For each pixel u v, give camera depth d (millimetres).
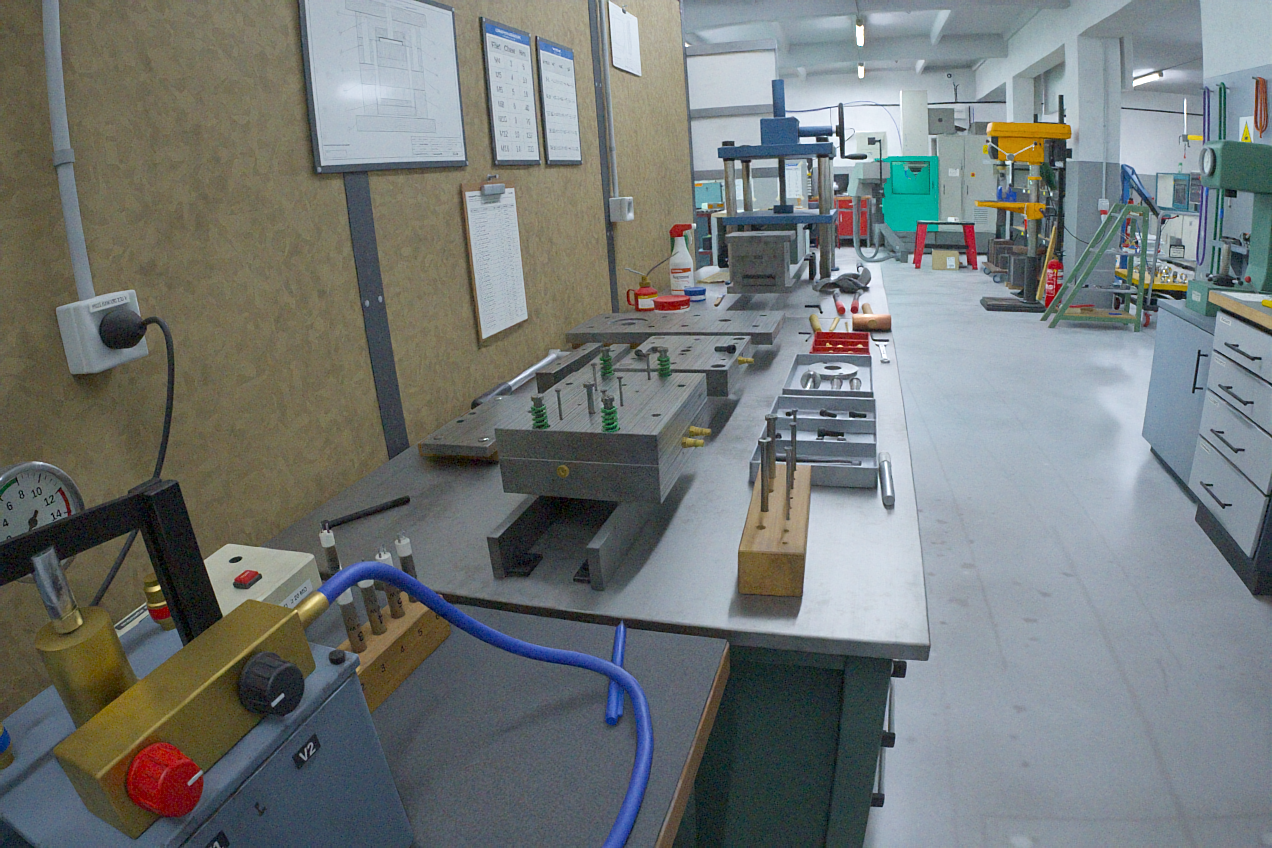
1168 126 9499
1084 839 1136
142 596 709
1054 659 1662
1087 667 1609
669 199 2746
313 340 981
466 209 1342
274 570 662
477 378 1440
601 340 1719
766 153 2408
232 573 658
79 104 581
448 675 603
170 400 595
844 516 835
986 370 4192
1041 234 6901
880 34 7986
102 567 658
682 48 2864
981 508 2499
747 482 950
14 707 541
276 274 899
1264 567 1687
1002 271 7333
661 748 507
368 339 1099
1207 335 2177
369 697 551
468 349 1400
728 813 838
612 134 2051
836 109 11218
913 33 7897
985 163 9448
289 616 347
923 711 1563
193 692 285
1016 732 1448
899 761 1426
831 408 1180
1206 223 3029
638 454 777
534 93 1582
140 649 381
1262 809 1064
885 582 692
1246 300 1802
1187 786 1185
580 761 499
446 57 1225
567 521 879
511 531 770
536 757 505
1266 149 1991
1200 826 1082
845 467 901
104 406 659
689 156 3030
